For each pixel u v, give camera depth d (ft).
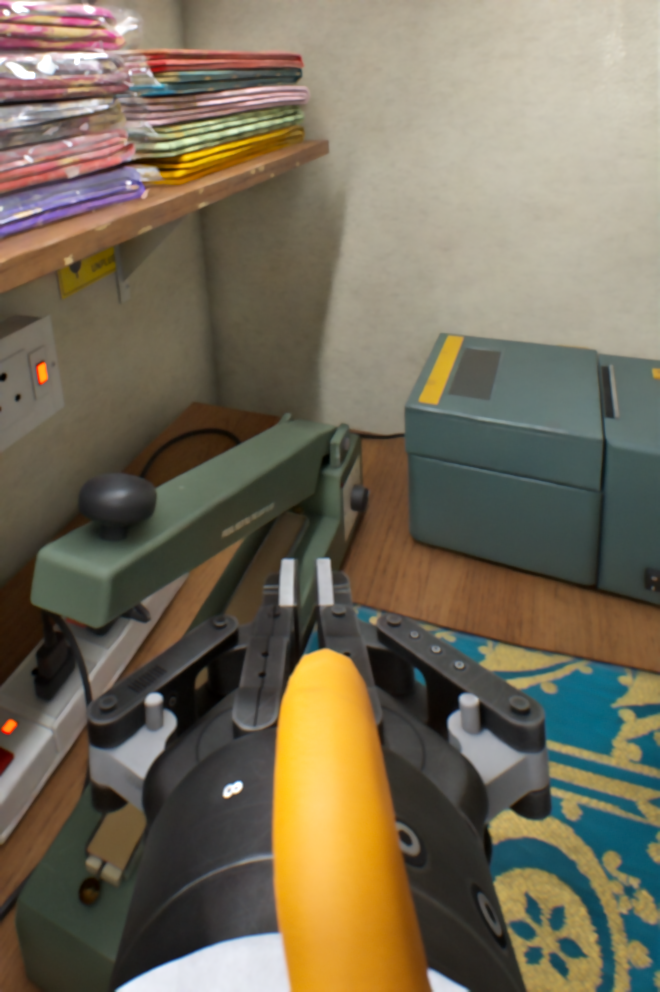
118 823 1.190
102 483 1.107
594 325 2.704
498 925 0.353
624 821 1.214
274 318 3.376
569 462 1.804
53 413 2.201
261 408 3.558
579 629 1.758
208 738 0.542
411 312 3.040
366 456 2.626
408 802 0.390
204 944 0.309
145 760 0.549
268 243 3.280
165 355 3.138
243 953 0.269
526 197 2.694
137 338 2.913
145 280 2.956
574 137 2.561
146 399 2.997
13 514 2.248
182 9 3.163
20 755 1.425
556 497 1.846
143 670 0.632
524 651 1.605
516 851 1.192
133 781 0.536
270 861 0.340
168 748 0.536
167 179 1.670
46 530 2.405
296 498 1.772
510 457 1.881
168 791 0.490
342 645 0.626
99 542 1.095
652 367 2.126
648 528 1.748
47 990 1.114
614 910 1.093
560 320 2.758
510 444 1.871
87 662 1.644
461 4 2.618
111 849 1.150
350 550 2.114
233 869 0.342
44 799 1.435
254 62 2.052
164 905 0.346
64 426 2.478
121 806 0.564
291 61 2.349
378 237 3.018
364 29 2.809
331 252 3.141
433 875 0.349
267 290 3.352
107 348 2.711
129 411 2.874
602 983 1.012
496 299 2.853
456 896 0.346
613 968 1.026
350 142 2.962
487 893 0.374
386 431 3.256
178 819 0.402
